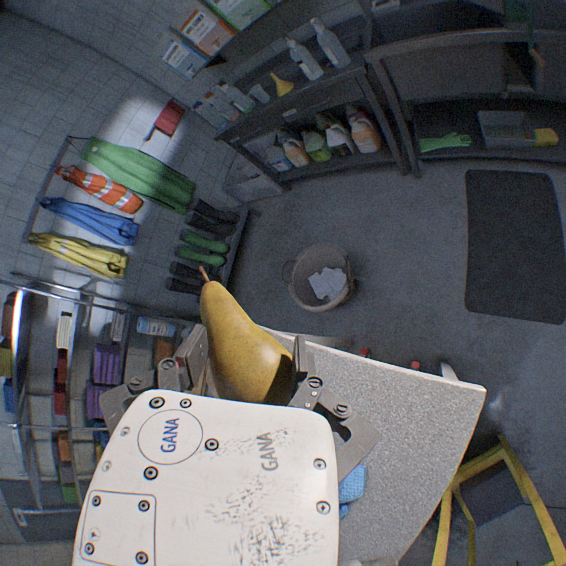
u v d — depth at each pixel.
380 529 0.251
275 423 0.088
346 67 0.697
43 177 0.901
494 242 0.886
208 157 1.952
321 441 0.081
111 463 0.055
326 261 1.423
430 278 1.098
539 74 0.277
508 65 0.520
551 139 0.519
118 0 0.451
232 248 1.925
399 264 1.227
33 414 0.893
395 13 0.531
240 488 0.057
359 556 0.243
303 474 0.066
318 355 0.439
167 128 1.482
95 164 1.153
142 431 0.071
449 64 0.483
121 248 1.489
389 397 0.335
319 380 0.127
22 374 0.830
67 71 0.726
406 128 0.893
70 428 0.871
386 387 0.343
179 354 0.127
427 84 0.626
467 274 0.968
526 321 0.723
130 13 0.588
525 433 0.572
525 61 0.307
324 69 0.789
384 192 1.379
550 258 0.665
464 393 0.262
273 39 0.927
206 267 2.141
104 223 1.239
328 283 1.378
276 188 1.937
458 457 0.232
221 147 2.038
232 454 0.070
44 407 0.981
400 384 0.330
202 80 1.324
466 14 0.361
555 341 0.595
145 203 1.583
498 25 0.241
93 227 1.192
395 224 1.290
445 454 0.247
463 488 0.550
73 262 1.108
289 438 0.081
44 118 0.757
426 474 0.252
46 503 0.703
